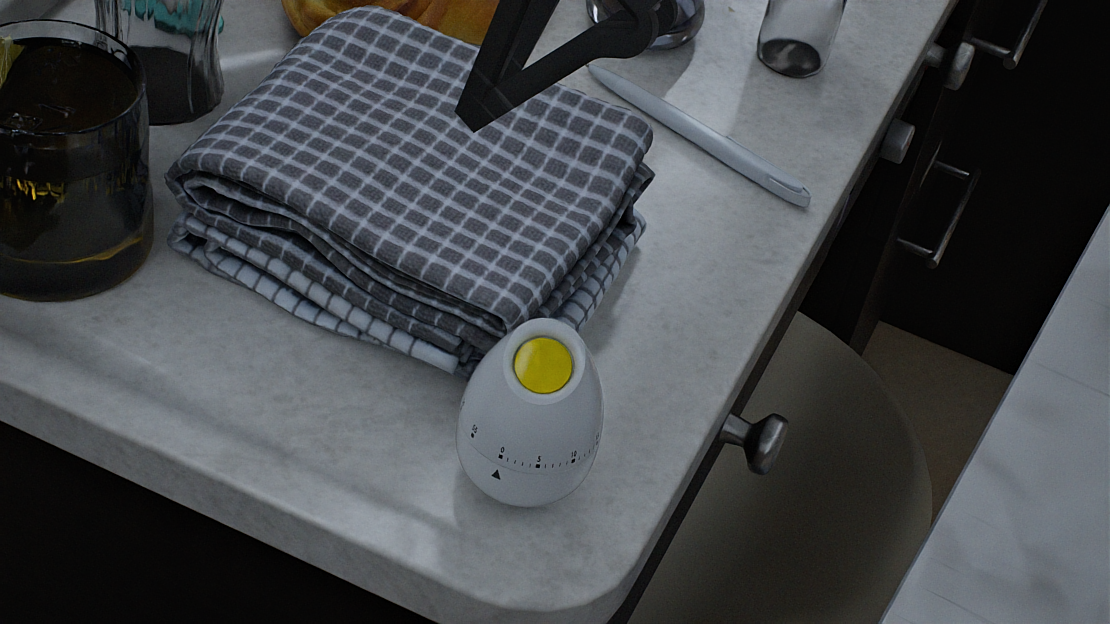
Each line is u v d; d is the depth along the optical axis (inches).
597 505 33.08
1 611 37.80
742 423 39.29
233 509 32.53
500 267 33.37
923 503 51.28
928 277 81.79
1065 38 73.31
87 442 33.08
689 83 42.16
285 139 34.39
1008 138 76.62
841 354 54.63
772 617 47.55
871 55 44.02
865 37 44.50
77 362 33.54
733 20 44.15
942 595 33.79
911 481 51.57
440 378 34.64
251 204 33.88
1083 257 41.13
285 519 32.14
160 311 34.73
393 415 33.82
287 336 34.78
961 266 80.83
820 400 52.76
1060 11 72.78
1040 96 75.06
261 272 34.92
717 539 48.61
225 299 35.20
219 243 34.70
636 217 37.59
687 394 35.33
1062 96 74.69
